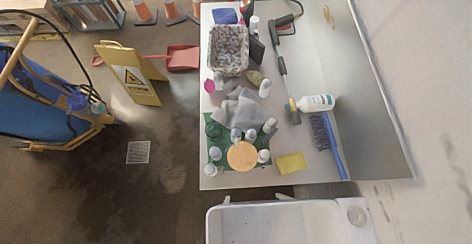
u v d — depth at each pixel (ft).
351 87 2.093
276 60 2.790
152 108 5.579
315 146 2.341
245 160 2.017
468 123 1.178
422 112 1.457
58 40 6.474
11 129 3.642
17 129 3.703
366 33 1.995
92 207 4.656
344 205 2.078
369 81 1.820
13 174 4.934
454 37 1.226
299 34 2.960
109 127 5.377
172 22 6.648
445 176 1.322
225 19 3.006
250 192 4.767
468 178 1.193
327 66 2.576
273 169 2.246
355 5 2.140
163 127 5.373
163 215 4.591
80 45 6.396
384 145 1.682
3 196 4.749
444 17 1.276
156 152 5.125
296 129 2.418
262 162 2.214
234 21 2.996
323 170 2.241
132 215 4.592
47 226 4.515
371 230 1.994
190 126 5.381
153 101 5.431
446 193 1.322
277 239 2.848
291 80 2.671
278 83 2.654
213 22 3.050
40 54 6.271
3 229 4.495
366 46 1.853
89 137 5.042
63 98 3.998
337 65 2.339
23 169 4.978
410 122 1.559
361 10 2.050
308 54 2.826
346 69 2.165
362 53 1.894
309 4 3.021
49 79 3.574
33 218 4.575
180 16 6.745
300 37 2.939
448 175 1.303
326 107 2.340
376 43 1.869
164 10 6.849
